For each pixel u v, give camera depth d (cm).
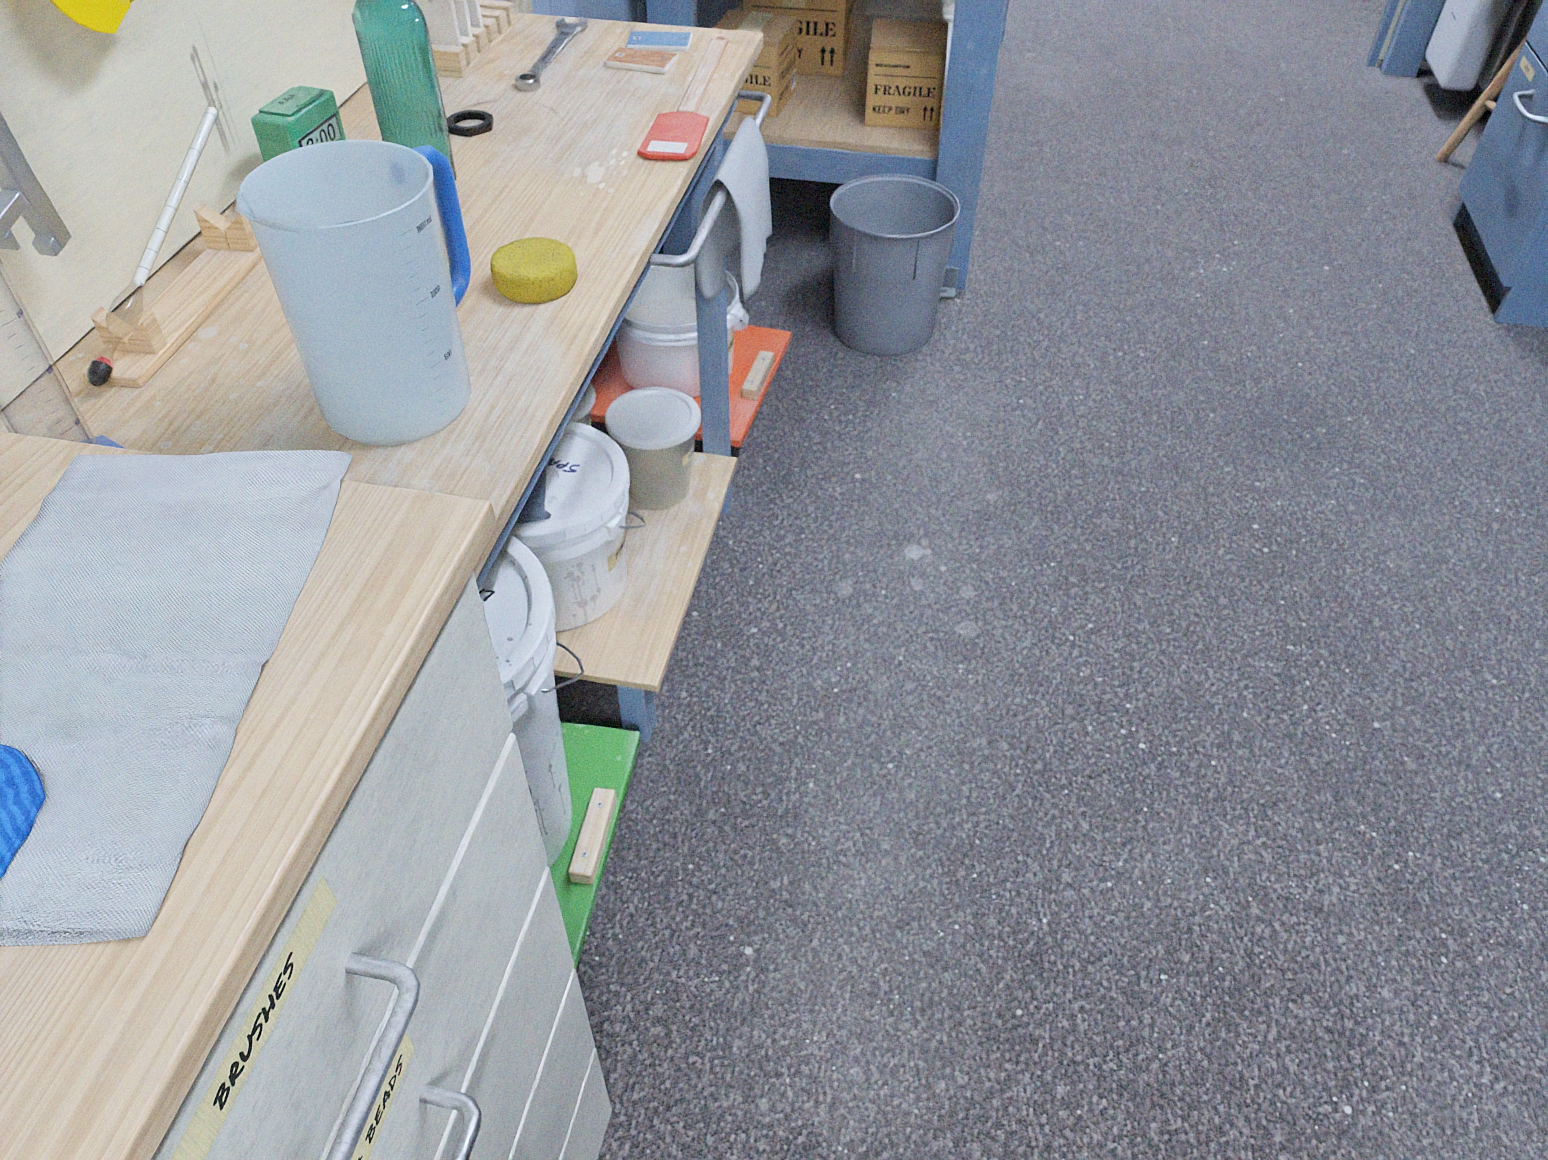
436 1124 67.7
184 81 99.9
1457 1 294.2
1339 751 158.2
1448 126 299.2
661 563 165.1
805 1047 129.1
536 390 88.6
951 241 214.9
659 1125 123.1
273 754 47.3
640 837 148.1
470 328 94.6
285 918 47.0
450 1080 68.9
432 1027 64.8
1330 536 188.8
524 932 79.4
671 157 115.5
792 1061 128.0
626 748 147.5
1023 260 250.4
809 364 222.5
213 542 55.9
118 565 54.7
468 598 61.0
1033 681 166.7
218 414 86.3
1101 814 150.9
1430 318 234.9
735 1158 120.8
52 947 41.3
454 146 118.3
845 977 134.9
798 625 174.3
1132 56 331.2
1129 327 232.1
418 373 80.3
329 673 50.4
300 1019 49.5
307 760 47.1
